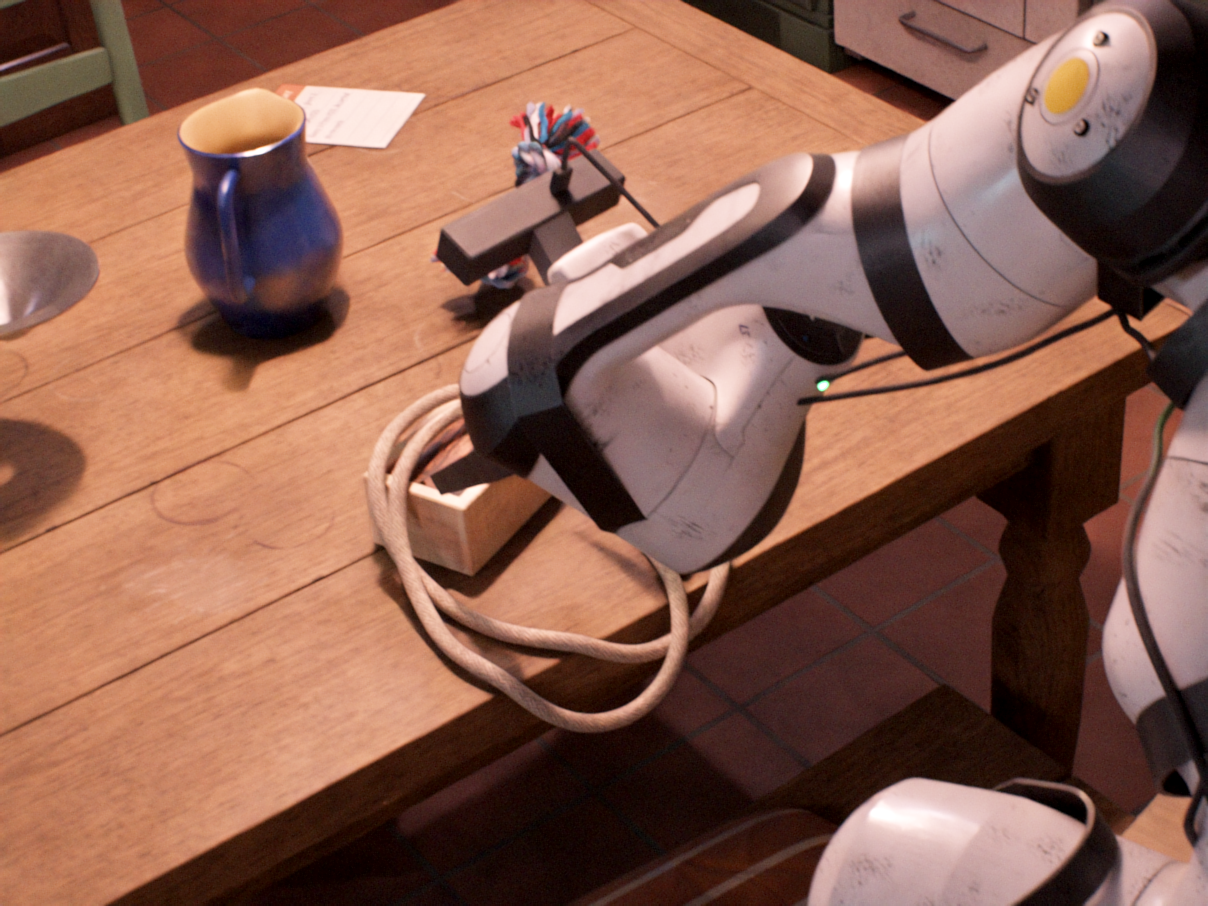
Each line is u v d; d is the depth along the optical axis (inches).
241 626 59.06
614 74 83.57
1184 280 33.54
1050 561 73.82
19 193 79.61
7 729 56.47
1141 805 92.08
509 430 44.54
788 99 80.88
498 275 68.25
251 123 69.53
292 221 67.74
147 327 71.58
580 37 86.35
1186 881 30.88
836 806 68.96
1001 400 64.75
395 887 91.60
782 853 64.30
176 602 60.10
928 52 138.39
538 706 55.94
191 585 60.65
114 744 55.69
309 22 160.34
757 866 63.92
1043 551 73.73
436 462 60.57
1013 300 39.43
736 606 60.31
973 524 107.99
